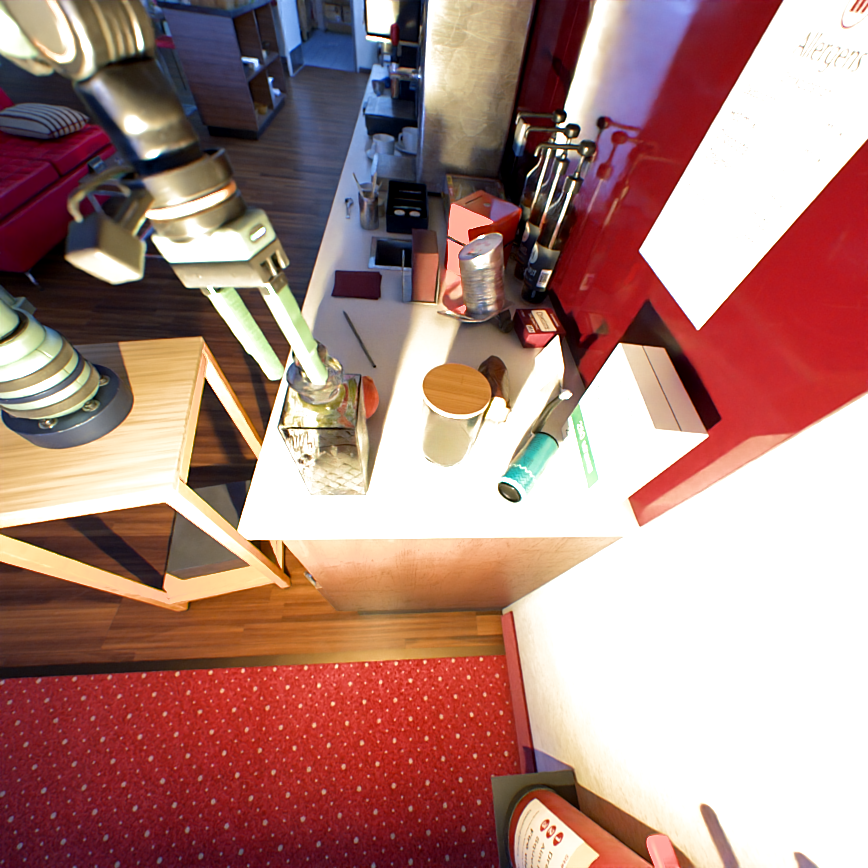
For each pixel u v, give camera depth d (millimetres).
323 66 6027
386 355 732
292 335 300
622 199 621
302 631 1201
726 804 414
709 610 441
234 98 3444
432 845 947
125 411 655
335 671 1146
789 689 350
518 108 1208
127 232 189
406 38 1256
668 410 423
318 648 1178
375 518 525
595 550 666
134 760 981
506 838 661
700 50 462
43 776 946
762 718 375
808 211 335
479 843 958
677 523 494
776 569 364
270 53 4111
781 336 357
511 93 999
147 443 634
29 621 1138
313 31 7874
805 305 336
